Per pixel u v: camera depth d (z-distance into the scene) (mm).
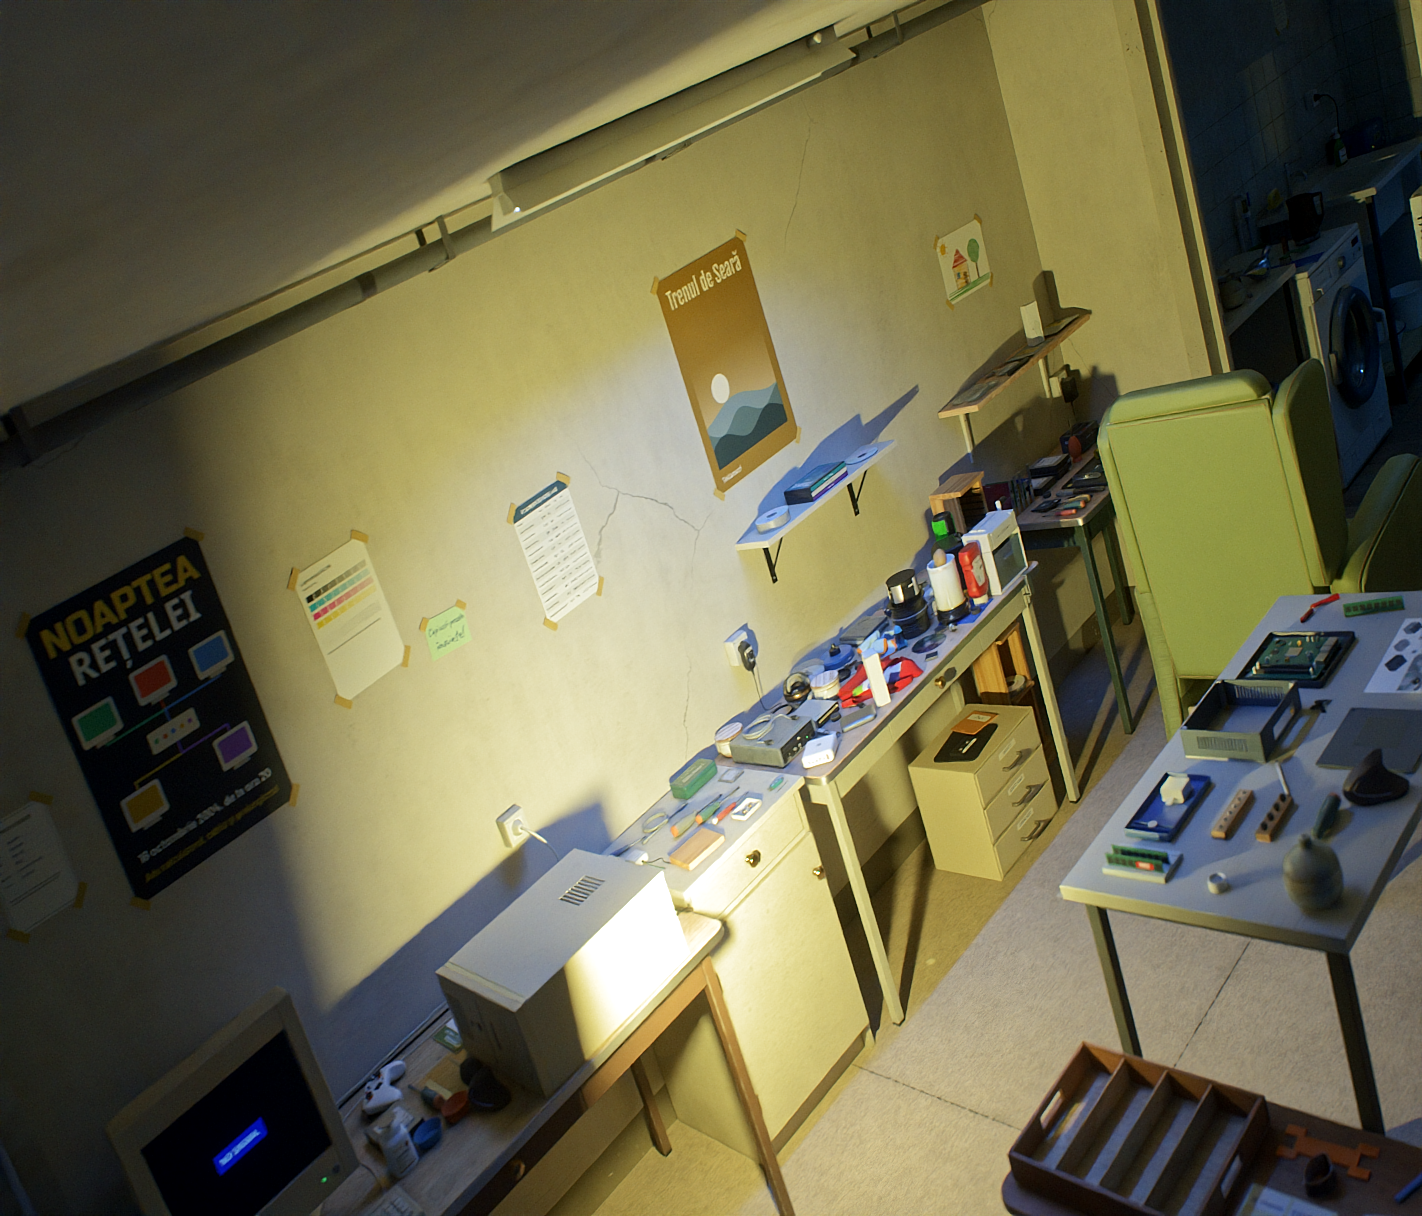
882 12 4038
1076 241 4963
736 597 4014
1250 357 5618
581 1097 2825
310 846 3094
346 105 1228
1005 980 3697
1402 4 6643
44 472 2729
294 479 3088
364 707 3192
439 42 1158
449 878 3337
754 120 4109
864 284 4434
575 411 3629
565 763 3581
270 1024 2552
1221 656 3862
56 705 2732
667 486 3842
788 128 4208
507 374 3485
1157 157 4583
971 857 4206
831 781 3562
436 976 3306
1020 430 5006
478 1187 2596
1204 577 3779
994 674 4602
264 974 3014
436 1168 2688
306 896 3085
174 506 2903
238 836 2979
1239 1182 2173
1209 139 6030
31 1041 2689
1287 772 2555
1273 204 6250
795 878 3483
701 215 3953
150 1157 2405
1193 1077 2339
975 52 4871
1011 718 4255
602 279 3701
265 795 3022
